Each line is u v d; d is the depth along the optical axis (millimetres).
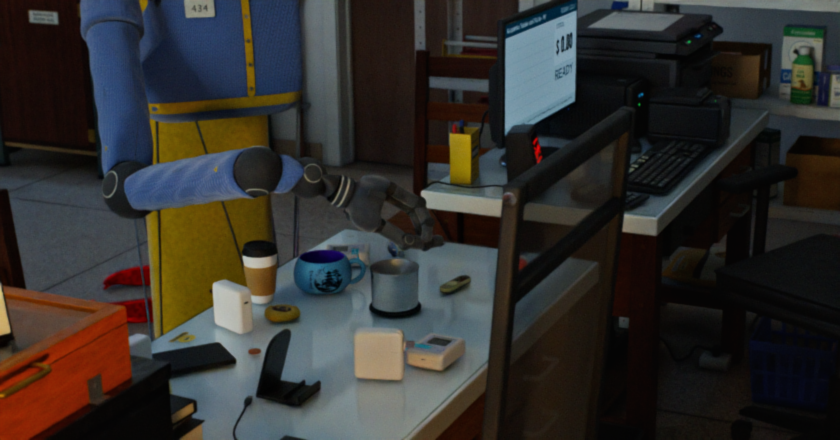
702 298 4222
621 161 2067
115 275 4927
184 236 3510
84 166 6579
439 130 6373
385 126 6487
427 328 2462
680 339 4416
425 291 2645
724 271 3380
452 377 2254
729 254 4131
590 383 2184
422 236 2647
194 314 3575
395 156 6508
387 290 2492
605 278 2130
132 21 3041
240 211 3543
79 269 5144
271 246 2560
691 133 3641
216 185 2601
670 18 4013
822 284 3283
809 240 3603
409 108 6408
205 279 3559
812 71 4061
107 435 1591
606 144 1950
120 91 2931
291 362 2322
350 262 2639
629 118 2034
